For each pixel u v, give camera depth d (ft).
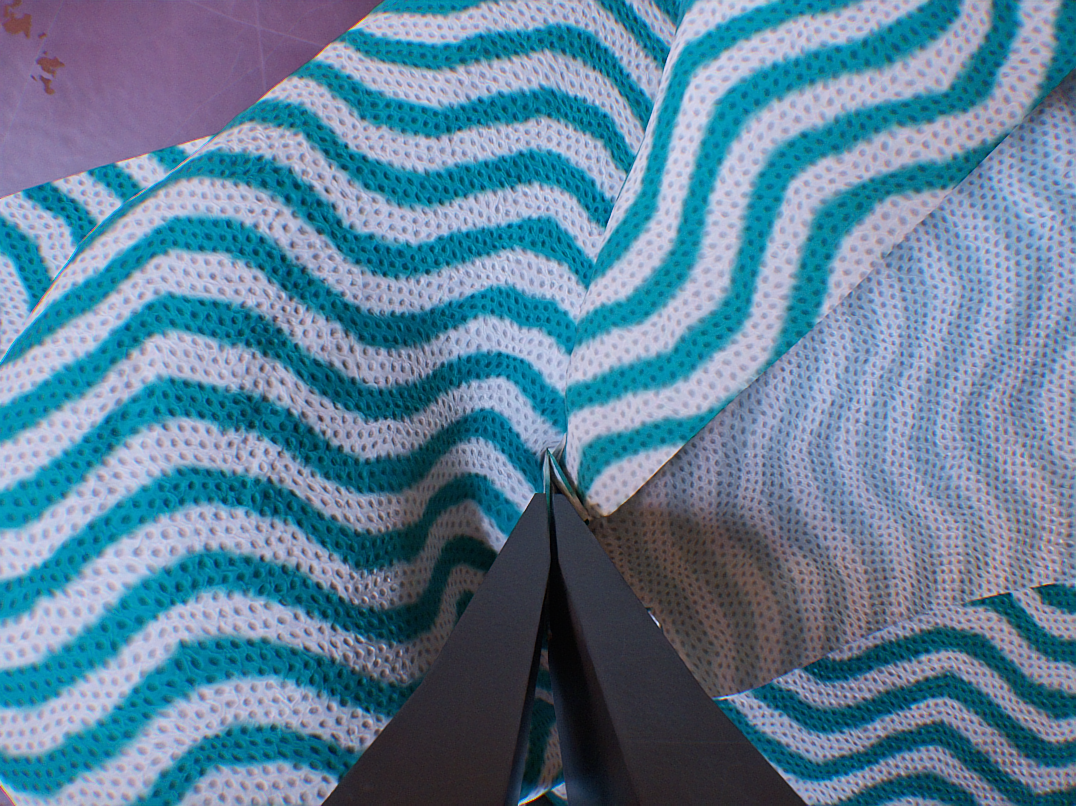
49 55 0.414
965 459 0.450
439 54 0.352
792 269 0.332
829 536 0.439
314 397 0.315
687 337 0.341
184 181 0.310
